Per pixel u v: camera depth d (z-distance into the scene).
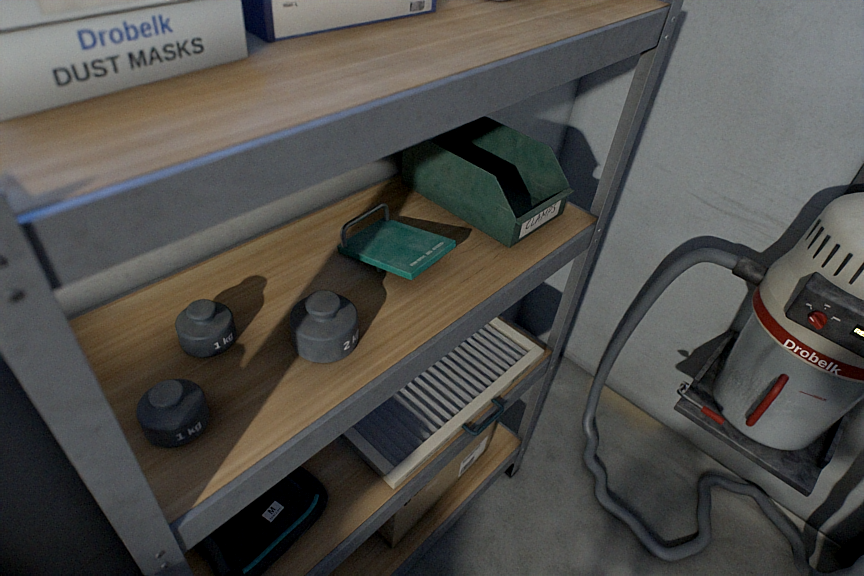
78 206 0.313
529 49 0.576
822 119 1.109
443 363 1.185
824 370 1.010
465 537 1.424
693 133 1.295
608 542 1.447
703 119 1.266
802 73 1.098
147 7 0.408
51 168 0.335
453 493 1.360
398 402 1.096
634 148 1.412
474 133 1.070
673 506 1.539
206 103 0.418
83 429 0.391
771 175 1.219
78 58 0.389
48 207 0.308
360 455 1.008
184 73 0.453
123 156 0.353
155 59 0.429
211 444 0.606
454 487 1.372
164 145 0.367
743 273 1.158
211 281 0.798
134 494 0.464
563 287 1.789
